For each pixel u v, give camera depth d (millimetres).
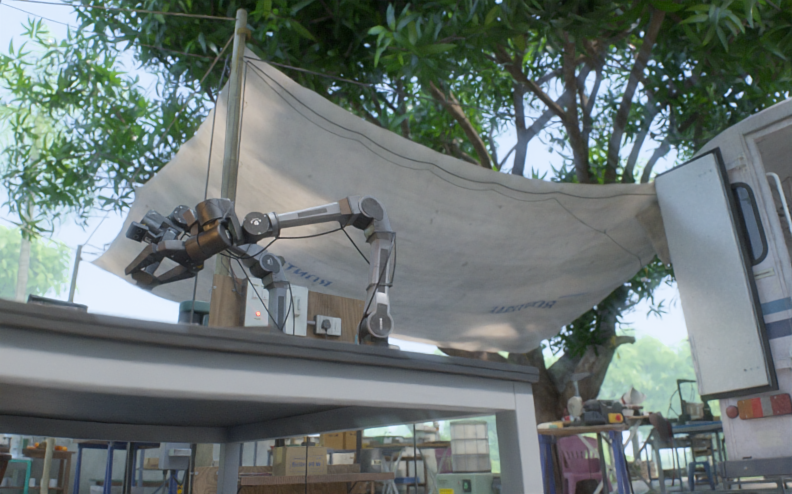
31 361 535
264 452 8912
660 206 4498
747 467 3541
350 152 3583
